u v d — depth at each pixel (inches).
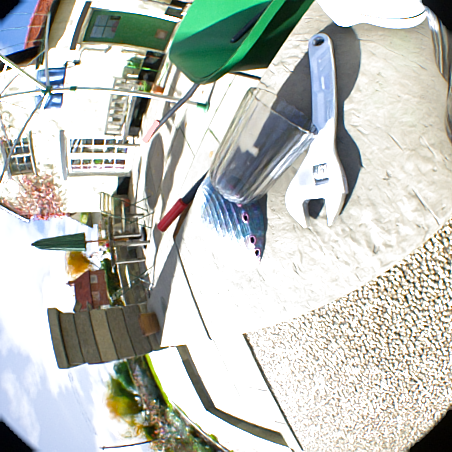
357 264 4.77
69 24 43.54
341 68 4.15
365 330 16.37
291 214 6.43
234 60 8.42
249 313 9.16
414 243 3.18
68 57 68.37
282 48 5.97
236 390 46.50
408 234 3.35
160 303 25.06
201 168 57.46
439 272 9.21
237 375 45.94
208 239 9.69
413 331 10.50
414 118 2.64
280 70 6.42
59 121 108.85
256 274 8.71
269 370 30.32
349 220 5.03
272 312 7.83
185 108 67.70
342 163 5.06
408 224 3.35
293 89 6.12
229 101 43.94
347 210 5.07
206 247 12.56
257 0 12.86
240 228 8.40
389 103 3.20
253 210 8.28
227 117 45.14
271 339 30.53
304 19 4.39
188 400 86.43
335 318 20.52
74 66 75.21
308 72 5.33
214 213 9.00
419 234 3.04
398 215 3.63
